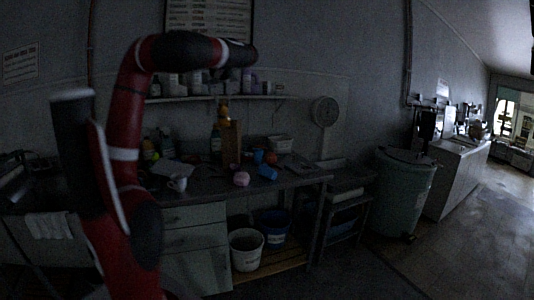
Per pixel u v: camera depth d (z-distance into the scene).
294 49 1.505
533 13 0.668
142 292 0.327
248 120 1.550
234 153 1.218
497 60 2.863
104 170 0.214
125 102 0.444
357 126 2.001
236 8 1.243
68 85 0.965
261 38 1.386
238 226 1.818
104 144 0.208
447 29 2.307
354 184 1.441
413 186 1.512
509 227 1.472
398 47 1.931
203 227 0.995
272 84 1.532
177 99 1.131
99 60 1.014
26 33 0.678
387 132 2.237
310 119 1.755
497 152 3.994
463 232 1.667
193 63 0.421
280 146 1.497
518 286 0.706
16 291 0.666
